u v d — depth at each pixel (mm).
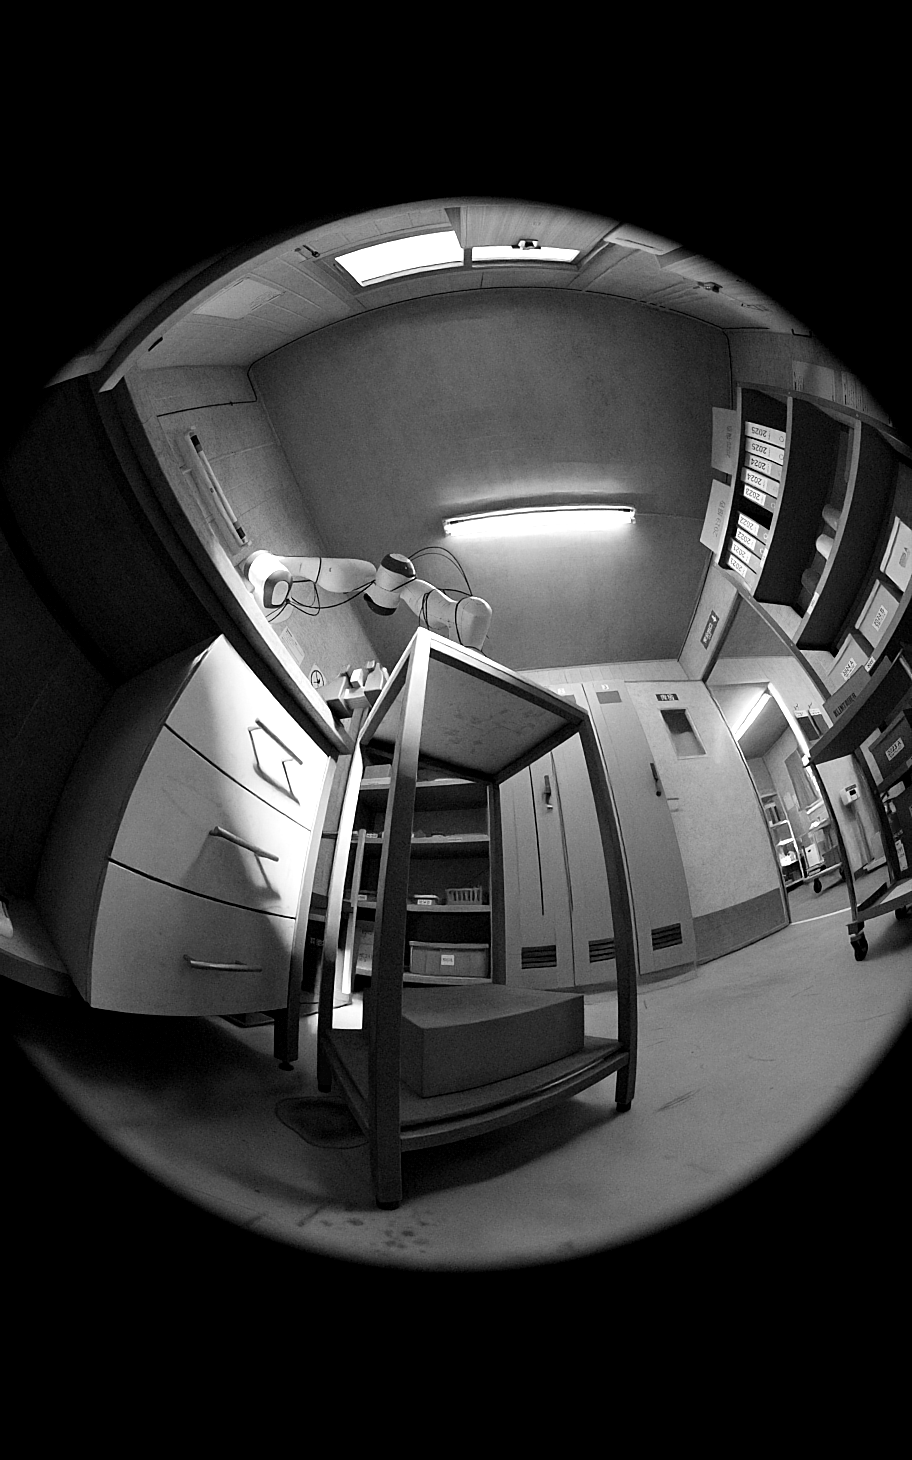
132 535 281
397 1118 141
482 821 2033
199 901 328
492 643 2516
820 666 870
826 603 610
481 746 784
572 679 2589
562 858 1359
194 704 380
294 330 498
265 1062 339
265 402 912
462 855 1889
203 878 348
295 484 1386
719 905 1201
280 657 561
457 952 1287
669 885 1151
